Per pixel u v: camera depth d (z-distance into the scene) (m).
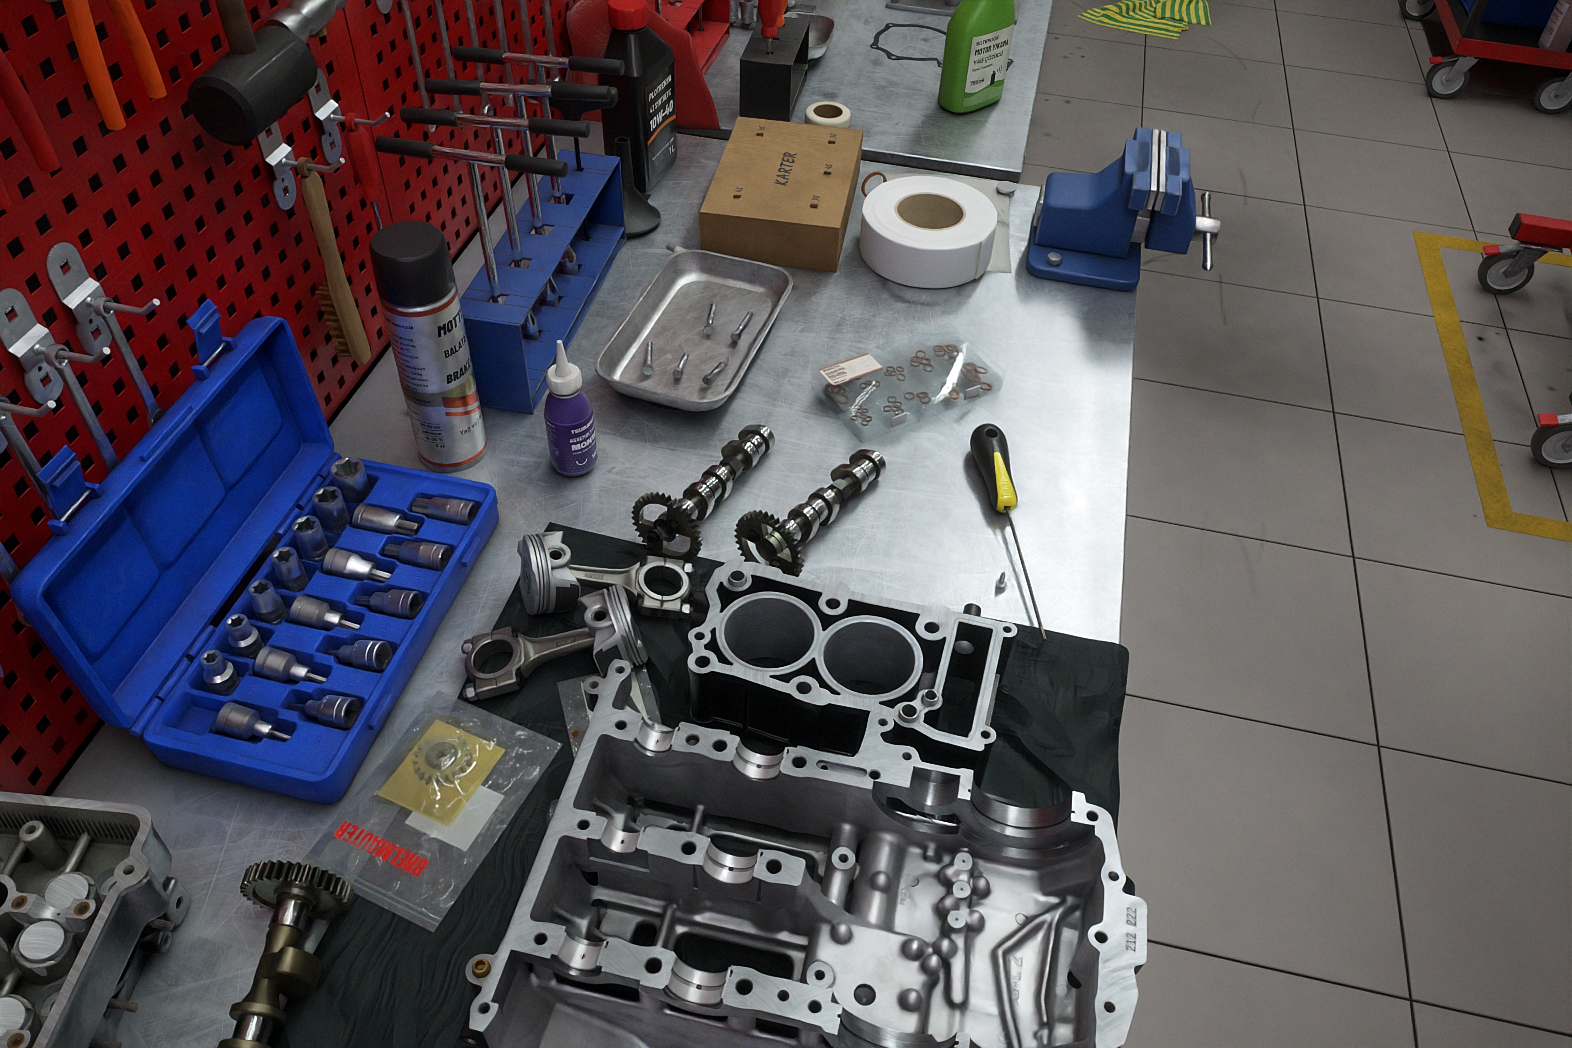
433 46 1.226
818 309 1.318
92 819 0.752
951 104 1.633
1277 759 1.985
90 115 0.791
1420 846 1.877
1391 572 2.290
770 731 0.905
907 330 1.296
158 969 0.783
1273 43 3.959
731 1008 0.644
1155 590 2.240
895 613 0.922
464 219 1.374
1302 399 2.649
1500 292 2.955
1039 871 0.761
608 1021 0.704
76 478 0.789
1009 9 1.571
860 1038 0.658
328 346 1.140
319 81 1.038
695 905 0.740
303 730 0.874
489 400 1.179
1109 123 3.525
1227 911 1.792
